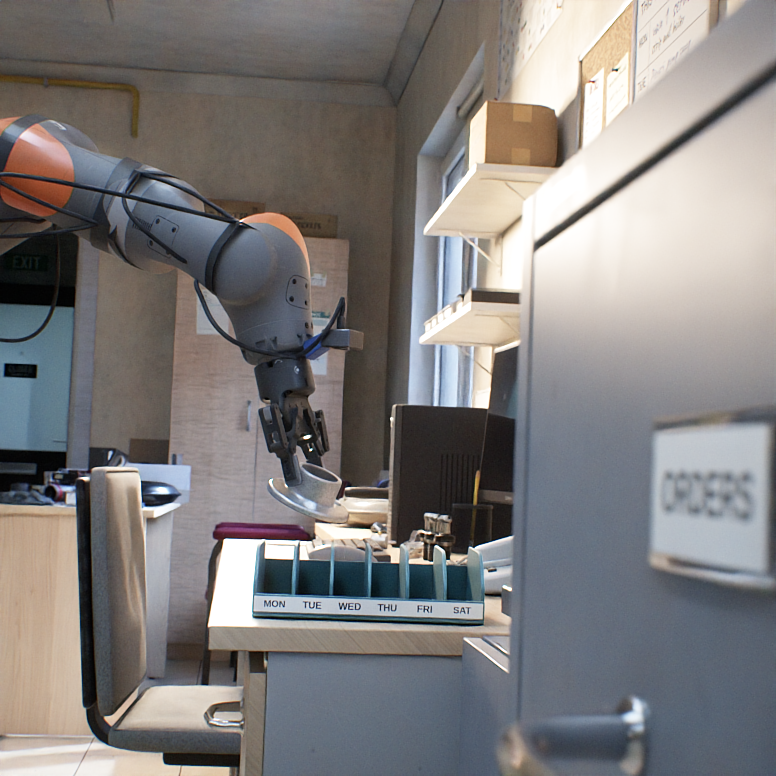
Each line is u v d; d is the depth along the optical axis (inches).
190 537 249.47
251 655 58.62
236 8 229.70
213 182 270.18
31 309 394.86
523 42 146.89
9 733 175.17
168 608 248.32
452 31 201.54
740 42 12.21
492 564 75.45
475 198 135.39
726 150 12.43
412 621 56.43
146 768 160.24
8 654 175.72
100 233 73.52
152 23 239.38
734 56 12.34
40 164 73.18
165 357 267.20
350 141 273.66
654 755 13.71
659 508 13.56
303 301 70.83
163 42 249.90
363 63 257.70
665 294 14.02
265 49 251.52
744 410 11.46
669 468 13.31
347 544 97.42
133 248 72.85
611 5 111.40
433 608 56.47
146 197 72.39
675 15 92.78
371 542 98.99
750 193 11.78
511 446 95.91
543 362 19.55
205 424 250.92
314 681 53.87
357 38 242.96
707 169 12.92
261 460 251.67
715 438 12.06
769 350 11.19
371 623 56.07
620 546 15.23
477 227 151.23
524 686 19.84
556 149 124.56
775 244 11.17
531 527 19.85
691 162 13.40
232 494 250.74
